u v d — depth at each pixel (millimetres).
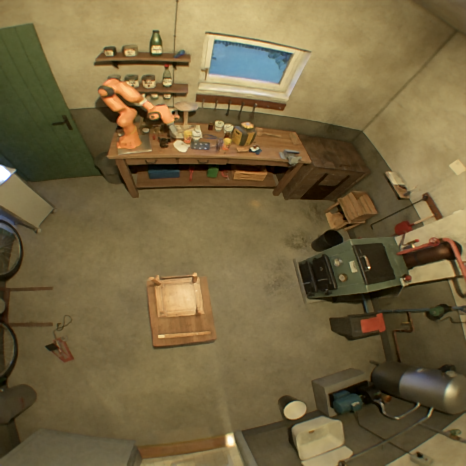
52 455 917
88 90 1387
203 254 2385
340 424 1259
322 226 2922
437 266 1554
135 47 1040
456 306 1470
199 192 2713
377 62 1377
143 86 1411
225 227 2583
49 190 2260
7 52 751
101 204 2351
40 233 2037
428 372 1497
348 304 2515
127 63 1231
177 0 797
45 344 1616
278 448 1309
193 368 1867
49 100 1277
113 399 1562
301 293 2443
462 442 806
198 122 2054
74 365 1611
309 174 2344
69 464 877
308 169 2307
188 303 1679
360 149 2494
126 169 1926
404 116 1775
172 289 1697
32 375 1449
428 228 1615
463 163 1374
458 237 1364
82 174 2384
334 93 1784
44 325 1680
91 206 2311
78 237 2133
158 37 1004
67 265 1987
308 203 3042
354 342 2320
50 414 1327
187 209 2573
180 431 1554
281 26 1071
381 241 1730
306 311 2364
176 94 1648
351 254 1646
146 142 1778
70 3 636
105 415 1469
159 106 1312
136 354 1806
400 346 2117
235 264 2418
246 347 2063
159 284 1590
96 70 1220
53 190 2273
